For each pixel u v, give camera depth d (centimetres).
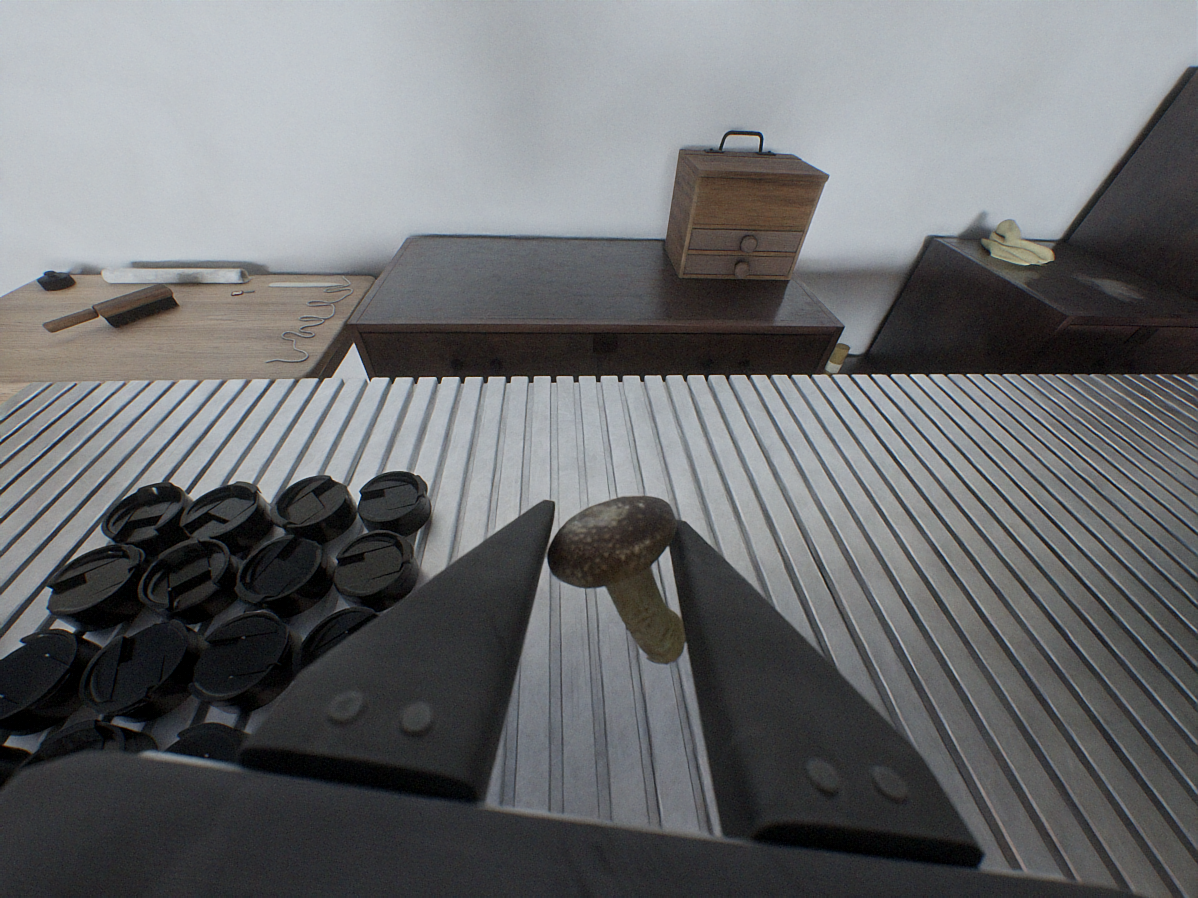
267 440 51.4
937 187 107.6
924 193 108.5
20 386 76.4
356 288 106.8
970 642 37.4
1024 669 35.9
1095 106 96.7
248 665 31.4
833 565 42.3
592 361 84.1
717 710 7.2
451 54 84.7
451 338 78.6
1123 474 53.8
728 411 58.9
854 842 5.4
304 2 78.1
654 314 81.9
